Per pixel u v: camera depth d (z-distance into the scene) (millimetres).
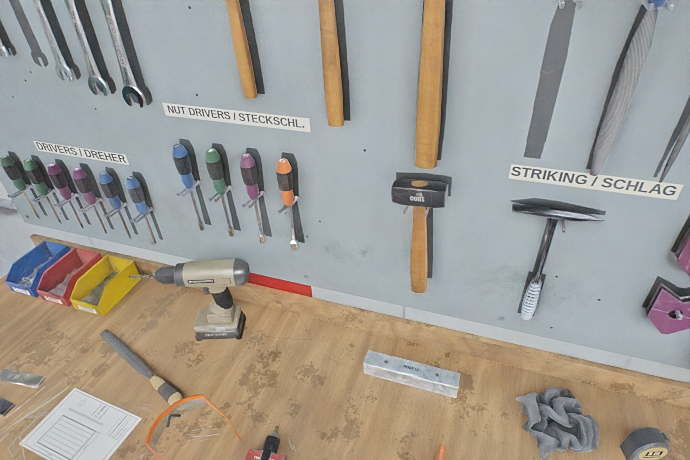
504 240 888
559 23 643
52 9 919
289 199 961
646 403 998
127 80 933
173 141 1024
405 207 920
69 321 1262
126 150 1092
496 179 817
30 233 1513
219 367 1120
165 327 1230
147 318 1259
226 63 860
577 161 750
